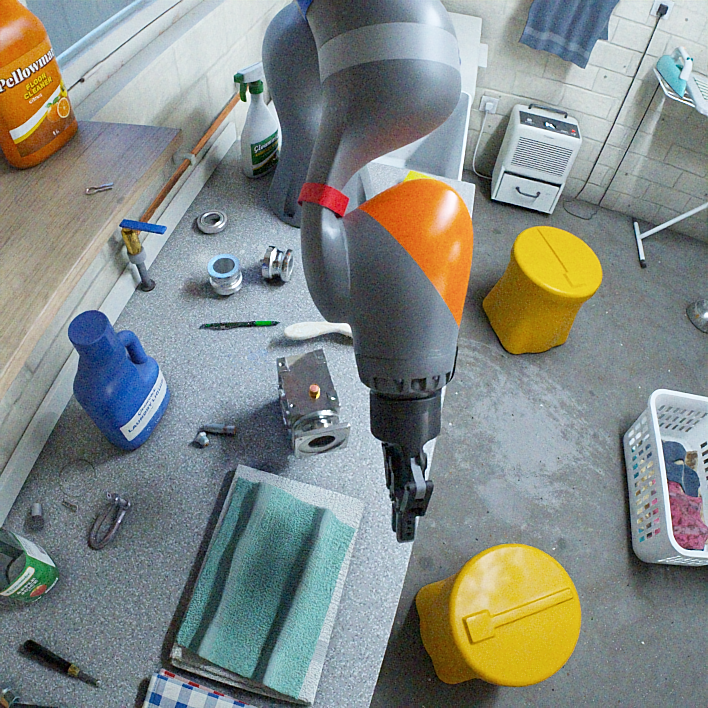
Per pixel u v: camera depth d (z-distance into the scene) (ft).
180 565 2.295
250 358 2.887
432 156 5.455
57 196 1.578
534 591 3.592
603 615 4.527
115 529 2.362
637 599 4.565
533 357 6.251
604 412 5.777
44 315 1.323
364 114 1.297
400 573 2.231
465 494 5.362
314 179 1.424
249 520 2.229
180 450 2.607
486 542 5.065
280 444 2.604
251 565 2.191
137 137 1.736
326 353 2.883
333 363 2.846
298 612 2.039
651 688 4.052
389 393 1.596
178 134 1.737
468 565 3.762
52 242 1.456
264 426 2.661
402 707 4.260
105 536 2.376
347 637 2.093
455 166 4.403
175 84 2.971
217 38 3.274
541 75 6.414
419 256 1.354
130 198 1.573
